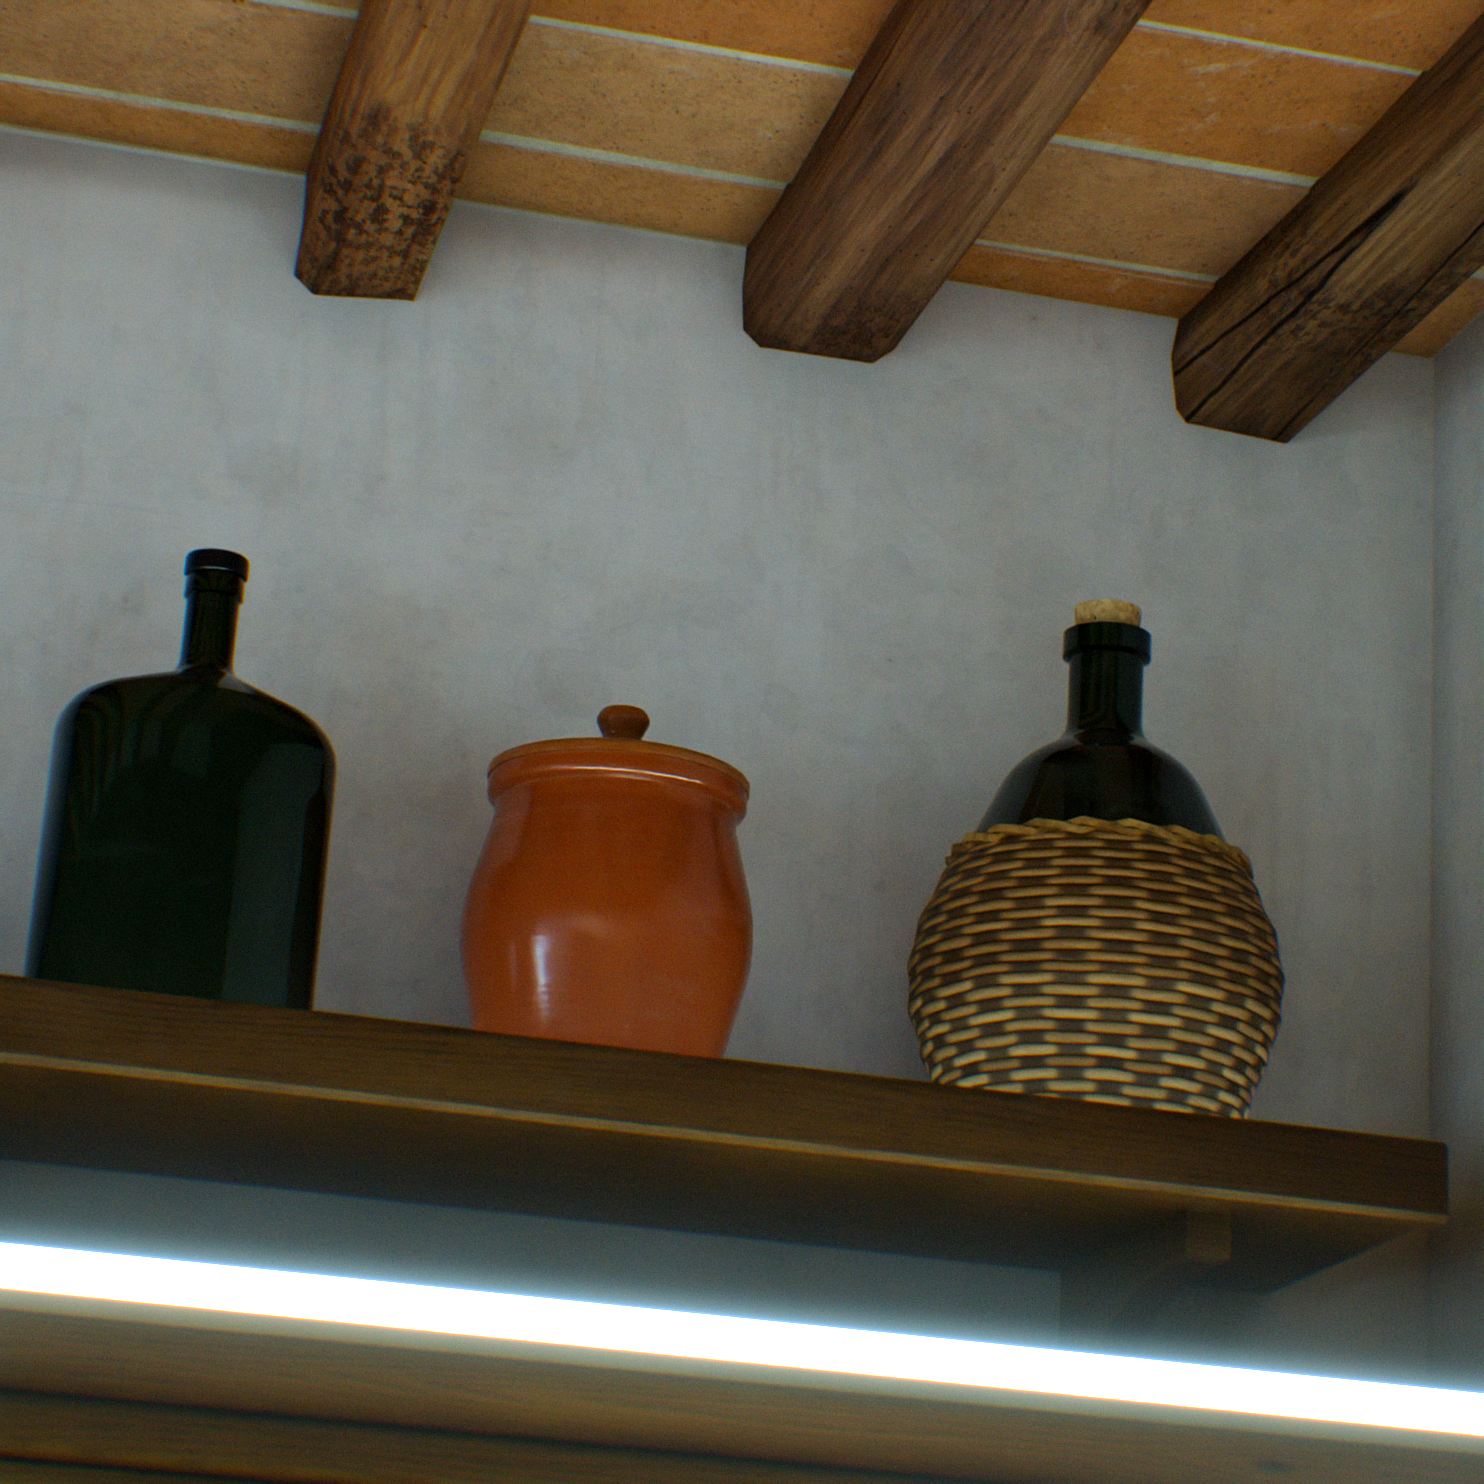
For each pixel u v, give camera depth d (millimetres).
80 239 2482
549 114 2430
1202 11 2264
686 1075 2136
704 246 2589
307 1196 2338
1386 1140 2228
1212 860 2314
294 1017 2092
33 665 2393
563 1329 1992
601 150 2476
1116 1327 2343
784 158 2465
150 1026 2071
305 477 2472
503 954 2231
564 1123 2115
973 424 2599
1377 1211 2215
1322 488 2650
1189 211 2505
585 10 2306
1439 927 2558
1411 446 2676
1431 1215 2221
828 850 2485
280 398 2484
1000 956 2276
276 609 2442
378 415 2497
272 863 2229
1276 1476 2069
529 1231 2365
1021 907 2280
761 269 2537
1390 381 2687
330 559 2460
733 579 2524
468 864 2424
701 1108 2133
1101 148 2436
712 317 2575
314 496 2470
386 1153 2224
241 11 2324
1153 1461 2055
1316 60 2313
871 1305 2404
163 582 2429
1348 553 2640
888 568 2553
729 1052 2430
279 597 2444
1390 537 2652
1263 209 2496
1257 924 2315
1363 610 2630
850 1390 2027
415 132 2291
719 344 2570
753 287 2555
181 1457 1953
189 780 2218
